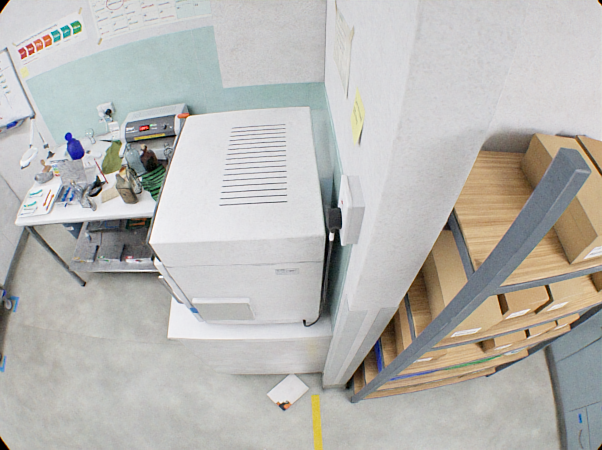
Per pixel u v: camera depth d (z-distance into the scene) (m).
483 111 0.311
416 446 1.526
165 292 2.164
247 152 0.867
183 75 1.648
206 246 0.715
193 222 0.729
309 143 0.886
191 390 1.759
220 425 1.634
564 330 1.030
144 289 2.172
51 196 1.535
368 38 0.402
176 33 1.426
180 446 1.528
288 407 1.716
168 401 1.702
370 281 0.623
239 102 1.844
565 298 0.663
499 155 0.627
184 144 0.900
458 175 0.395
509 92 0.526
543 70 0.470
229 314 1.002
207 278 0.838
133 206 1.484
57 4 1.074
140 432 1.552
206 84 1.718
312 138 0.900
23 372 1.651
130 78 1.599
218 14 0.773
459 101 0.302
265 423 1.654
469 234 0.502
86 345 1.875
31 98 1.517
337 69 0.708
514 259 0.365
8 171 1.980
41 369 1.701
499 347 0.985
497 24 0.224
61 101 1.605
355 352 1.079
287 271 0.822
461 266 0.739
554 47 0.421
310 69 0.953
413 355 0.744
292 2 0.764
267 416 1.681
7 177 2.032
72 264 1.983
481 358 1.020
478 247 0.486
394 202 0.434
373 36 0.376
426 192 0.420
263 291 0.911
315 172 0.818
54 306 2.035
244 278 0.844
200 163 0.847
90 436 1.470
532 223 0.313
